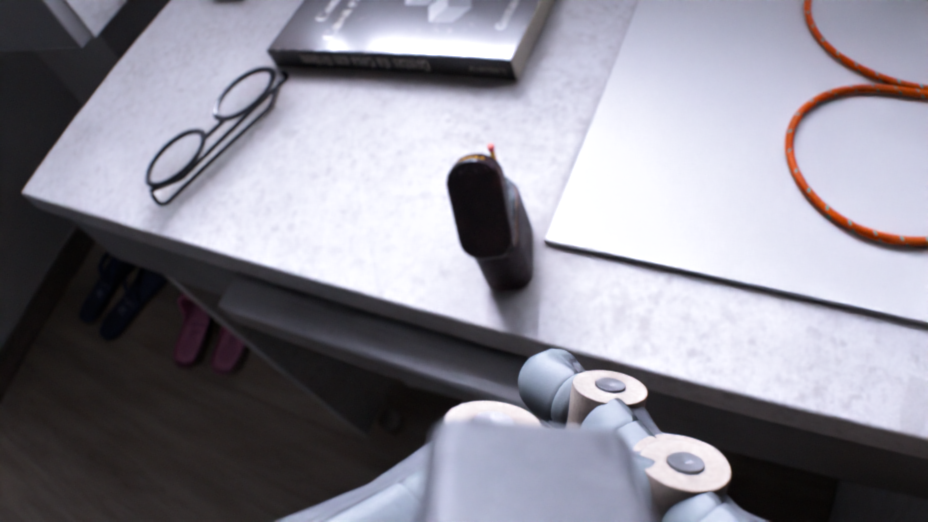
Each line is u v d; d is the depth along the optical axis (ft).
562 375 0.461
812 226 0.986
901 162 0.992
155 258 1.798
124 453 4.170
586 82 1.299
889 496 1.787
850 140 1.043
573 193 1.153
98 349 4.745
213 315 2.484
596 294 1.051
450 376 1.169
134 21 3.538
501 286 1.083
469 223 0.961
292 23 1.619
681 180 1.102
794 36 1.198
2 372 4.780
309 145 1.436
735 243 1.012
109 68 4.281
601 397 0.424
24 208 4.772
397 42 1.444
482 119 1.325
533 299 1.080
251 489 3.774
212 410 4.150
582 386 0.437
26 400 4.710
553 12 1.442
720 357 0.938
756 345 0.930
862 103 1.074
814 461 1.103
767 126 1.108
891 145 1.014
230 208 1.406
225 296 1.422
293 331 1.321
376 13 1.531
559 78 1.326
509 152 1.259
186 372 4.376
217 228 1.386
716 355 0.941
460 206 0.952
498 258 1.012
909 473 0.980
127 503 3.955
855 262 0.933
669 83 1.223
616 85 1.257
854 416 0.831
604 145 1.188
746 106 1.144
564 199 1.151
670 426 1.240
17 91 4.493
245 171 1.456
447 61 1.382
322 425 3.871
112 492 4.032
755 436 1.109
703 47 1.248
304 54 1.548
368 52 1.457
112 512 3.950
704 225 1.045
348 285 1.203
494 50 1.337
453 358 1.186
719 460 0.304
